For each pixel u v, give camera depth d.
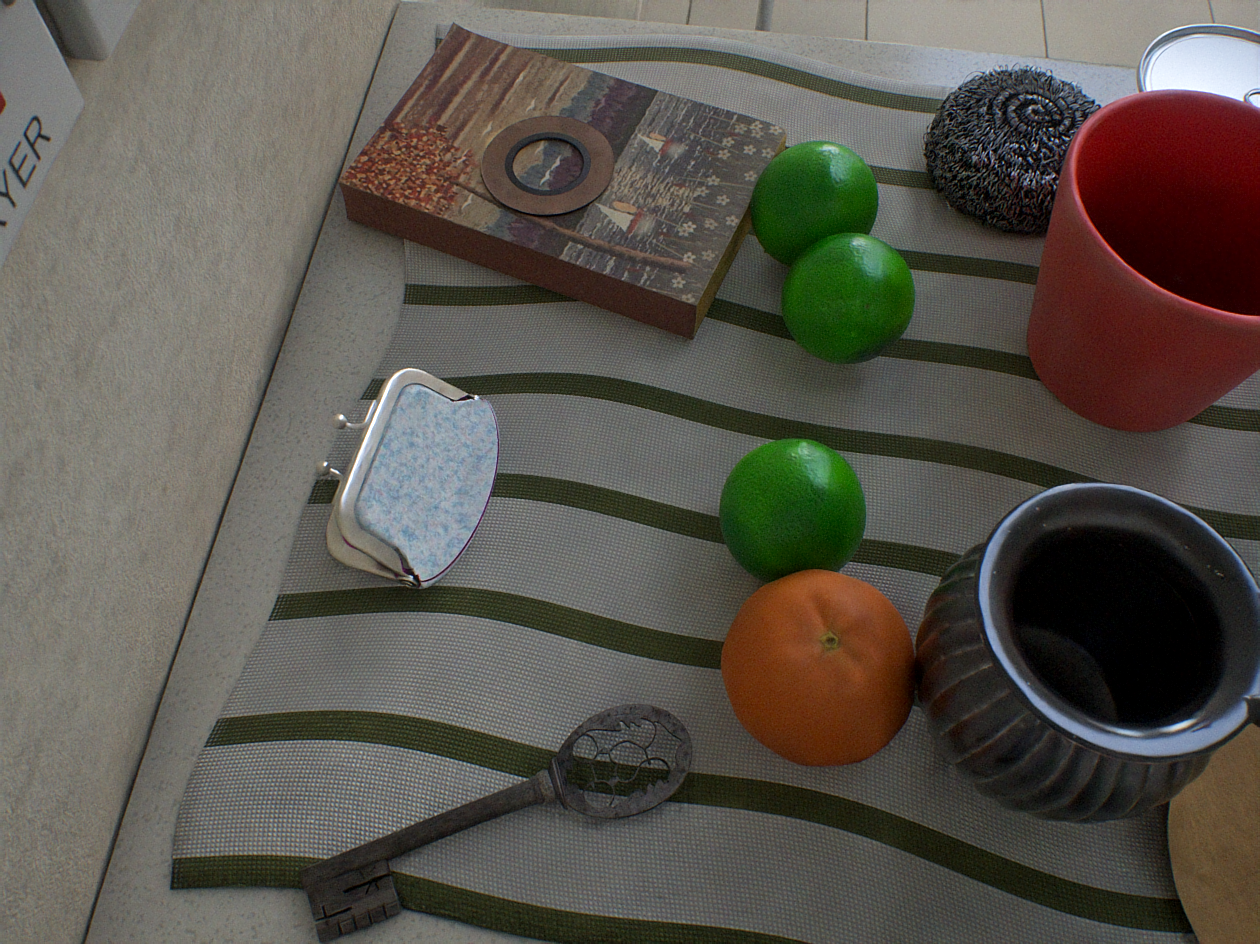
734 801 0.381
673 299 0.456
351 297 0.487
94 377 0.335
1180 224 0.453
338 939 0.361
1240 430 0.452
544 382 0.464
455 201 0.482
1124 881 0.368
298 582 0.420
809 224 0.453
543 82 0.517
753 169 0.488
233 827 0.377
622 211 0.478
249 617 0.415
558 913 0.363
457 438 0.437
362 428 0.415
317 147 0.494
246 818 0.378
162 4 0.346
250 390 0.452
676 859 0.372
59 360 0.315
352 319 0.481
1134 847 0.373
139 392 0.363
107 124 0.324
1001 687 0.322
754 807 0.380
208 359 0.410
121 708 0.374
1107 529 0.332
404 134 0.502
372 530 0.405
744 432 0.452
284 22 0.442
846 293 0.425
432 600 0.417
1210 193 0.437
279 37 0.439
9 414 0.294
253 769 0.386
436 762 0.388
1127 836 0.375
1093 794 0.317
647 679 0.402
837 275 0.426
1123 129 0.418
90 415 0.335
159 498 0.385
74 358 0.323
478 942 0.361
